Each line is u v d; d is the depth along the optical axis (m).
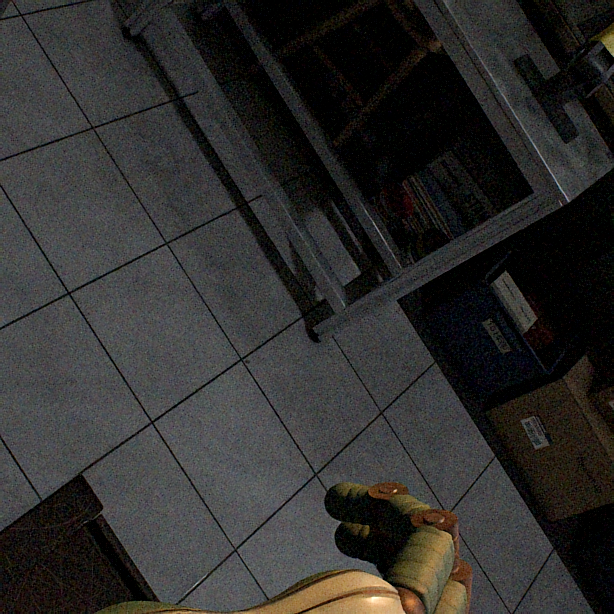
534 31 2.126
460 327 2.643
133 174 2.219
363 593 0.218
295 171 2.609
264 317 2.309
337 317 2.311
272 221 2.466
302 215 2.553
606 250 2.632
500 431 2.699
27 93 2.109
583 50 1.924
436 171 2.773
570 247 2.666
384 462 2.376
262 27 2.770
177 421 2.018
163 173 2.283
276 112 2.658
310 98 2.781
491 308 2.565
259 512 2.061
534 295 2.756
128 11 2.433
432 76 2.785
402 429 2.468
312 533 2.133
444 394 2.639
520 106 1.924
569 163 1.965
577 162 1.992
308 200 2.595
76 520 0.855
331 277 2.301
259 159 2.305
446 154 2.732
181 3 2.355
